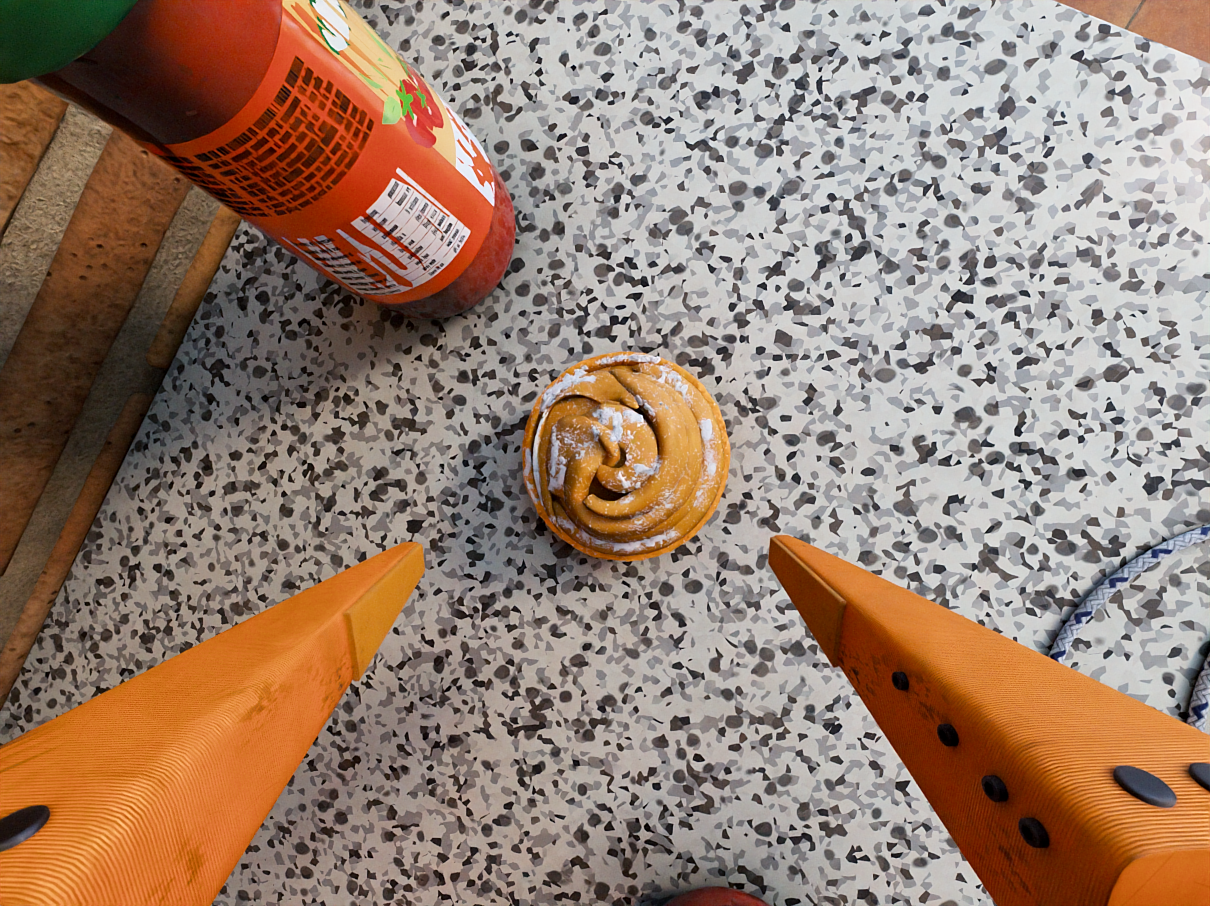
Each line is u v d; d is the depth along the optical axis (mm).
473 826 220
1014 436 187
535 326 215
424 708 223
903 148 192
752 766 202
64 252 191
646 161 207
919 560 192
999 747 57
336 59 110
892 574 194
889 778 194
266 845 235
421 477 223
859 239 195
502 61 217
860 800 196
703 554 204
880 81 194
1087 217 183
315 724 80
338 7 113
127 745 56
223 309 238
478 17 218
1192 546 179
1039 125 185
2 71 75
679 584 206
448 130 150
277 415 234
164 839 52
